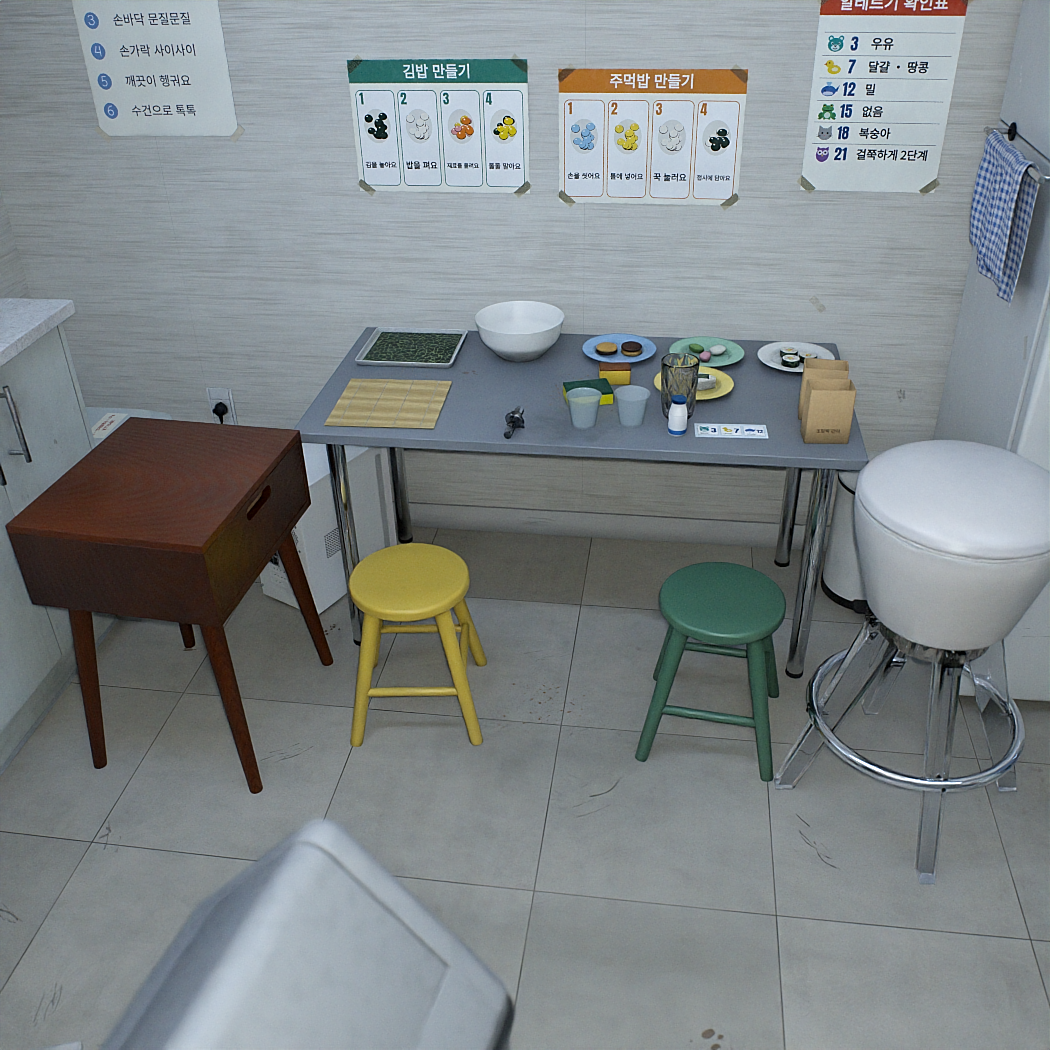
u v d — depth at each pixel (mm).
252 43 2366
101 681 2476
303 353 2782
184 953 1023
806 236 2426
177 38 2380
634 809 2107
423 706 2380
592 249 2516
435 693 2224
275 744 2286
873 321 2512
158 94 2457
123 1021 1019
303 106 2428
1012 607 1699
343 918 961
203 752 2269
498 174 2448
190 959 980
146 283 2735
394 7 2282
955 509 1651
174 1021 854
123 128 2514
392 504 2802
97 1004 1761
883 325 2514
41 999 1770
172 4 2341
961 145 2269
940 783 1853
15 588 2137
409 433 2187
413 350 2545
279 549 2280
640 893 1934
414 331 2650
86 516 1911
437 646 2562
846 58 2207
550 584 2771
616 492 2878
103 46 2413
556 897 1931
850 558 2581
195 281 2712
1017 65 2088
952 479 1703
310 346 2768
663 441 2132
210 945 955
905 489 1709
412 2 2271
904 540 1671
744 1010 1729
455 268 2592
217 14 2339
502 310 2565
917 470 1741
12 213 2680
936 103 2229
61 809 2136
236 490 1979
